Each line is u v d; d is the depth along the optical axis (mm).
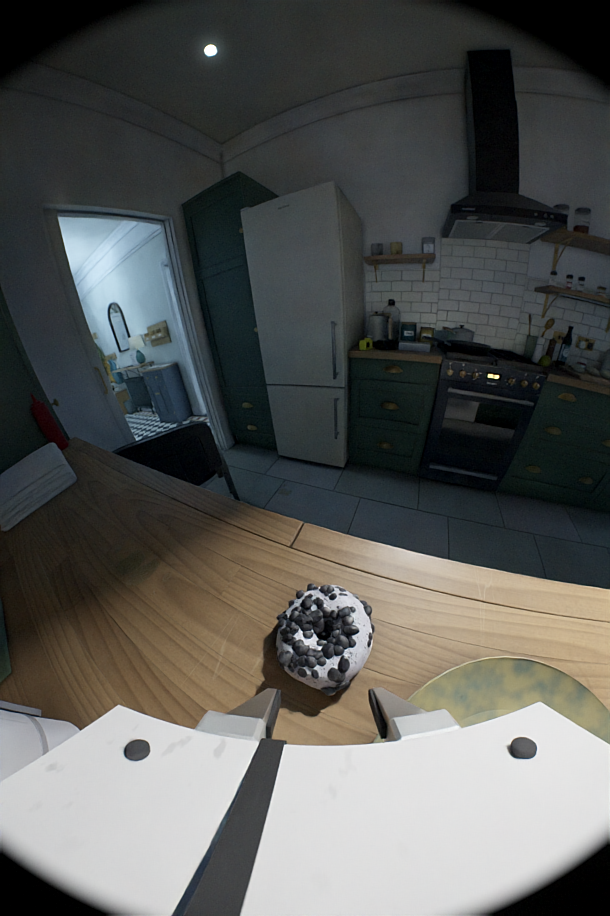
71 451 547
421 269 1235
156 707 117
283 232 967
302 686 134
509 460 1169
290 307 1224
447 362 1073
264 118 797
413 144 737
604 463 856
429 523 1277
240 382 1832
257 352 1600
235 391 1900
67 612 175
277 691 75
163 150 776
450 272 1163
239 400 1952
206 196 997
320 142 903
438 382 1187
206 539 263
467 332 1166
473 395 1048
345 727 108
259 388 1774
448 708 98
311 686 124
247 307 1416
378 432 1546
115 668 137
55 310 738
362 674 137
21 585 193
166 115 596
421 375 1205
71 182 510
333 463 1780
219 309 1506
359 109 675
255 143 995
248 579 216
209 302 1501
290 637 143
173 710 117
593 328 850
